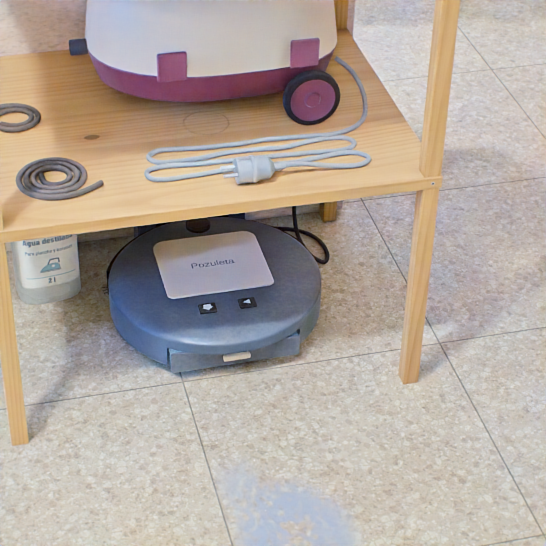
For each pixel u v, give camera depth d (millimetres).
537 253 2295
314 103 1886
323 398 1999
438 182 1814
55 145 1855
